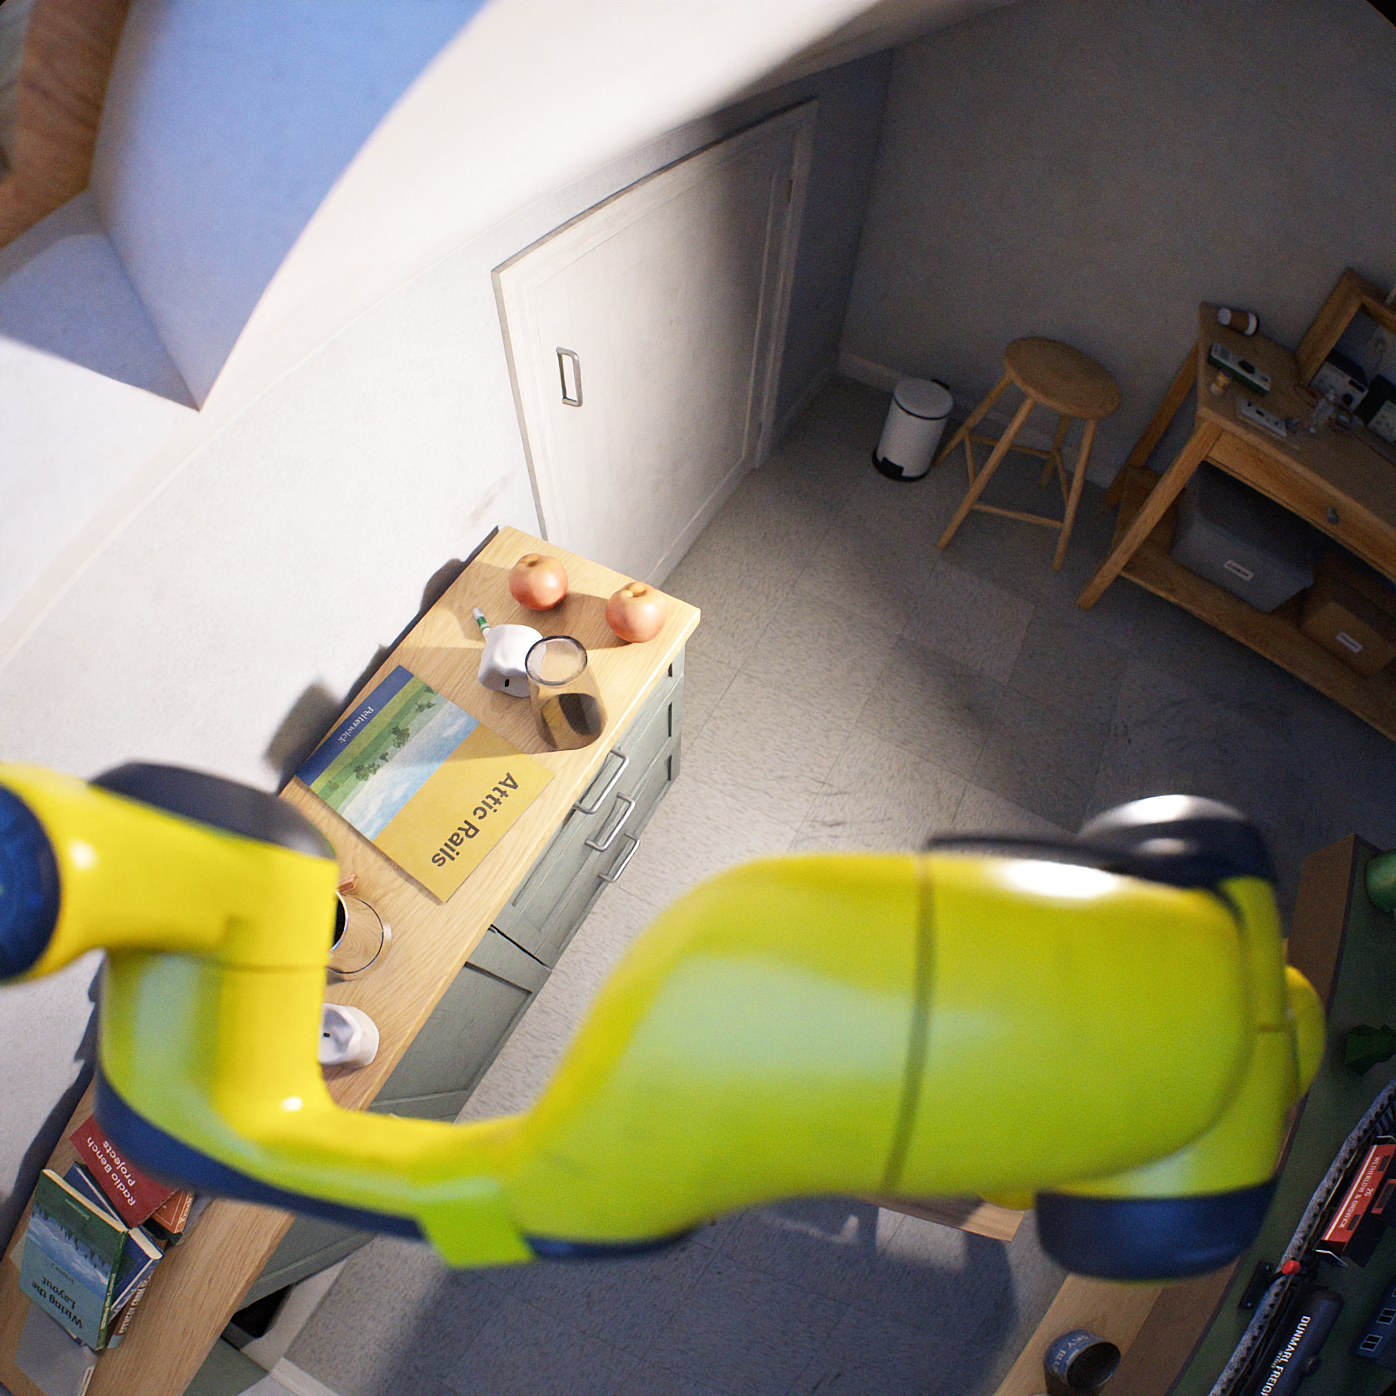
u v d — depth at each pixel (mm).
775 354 1788
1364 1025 580
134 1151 196
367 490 803
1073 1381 779
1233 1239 170
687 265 1194
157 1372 495
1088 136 1314
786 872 204
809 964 176
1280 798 1698
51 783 199
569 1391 1055
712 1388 1069
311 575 787
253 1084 226
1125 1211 191
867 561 2014
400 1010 769
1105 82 1160
